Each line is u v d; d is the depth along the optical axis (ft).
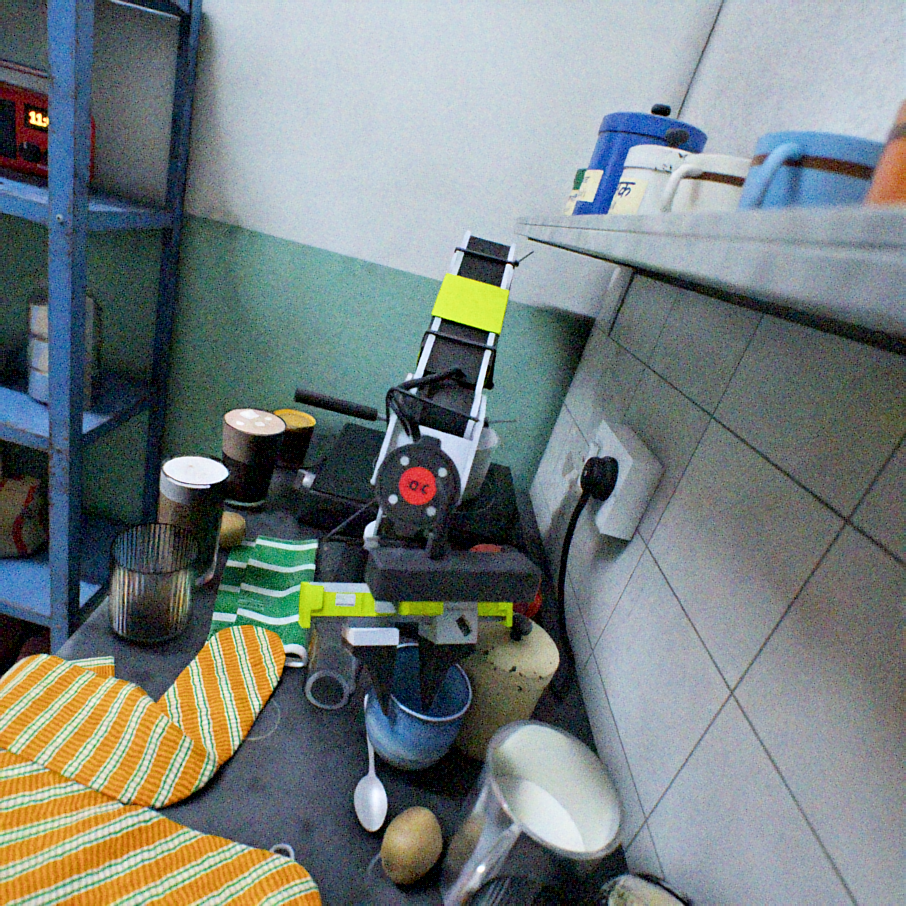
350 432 3.301
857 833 0.946
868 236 0.432
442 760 1.707
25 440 2.825
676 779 1.442
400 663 1.733
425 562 1.239
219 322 3.580
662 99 2.855
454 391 1.539
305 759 1.600
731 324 1.768
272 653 1.870
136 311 3.619
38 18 3.059
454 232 3.214
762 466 1.439
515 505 2.958
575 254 3.180
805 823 1.047
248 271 3.436
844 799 0.985
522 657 1.629
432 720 1.473
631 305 2.710
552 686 2.078
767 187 0.950
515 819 1.130
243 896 1.237
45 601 3.355
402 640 2.142
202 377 3.736
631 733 1.707
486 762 1.239
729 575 1.453
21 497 3.481
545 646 1.700
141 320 3.638
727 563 1.474
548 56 2.845
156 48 3.044
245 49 2.995
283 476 3.070
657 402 2.147
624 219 1.069
